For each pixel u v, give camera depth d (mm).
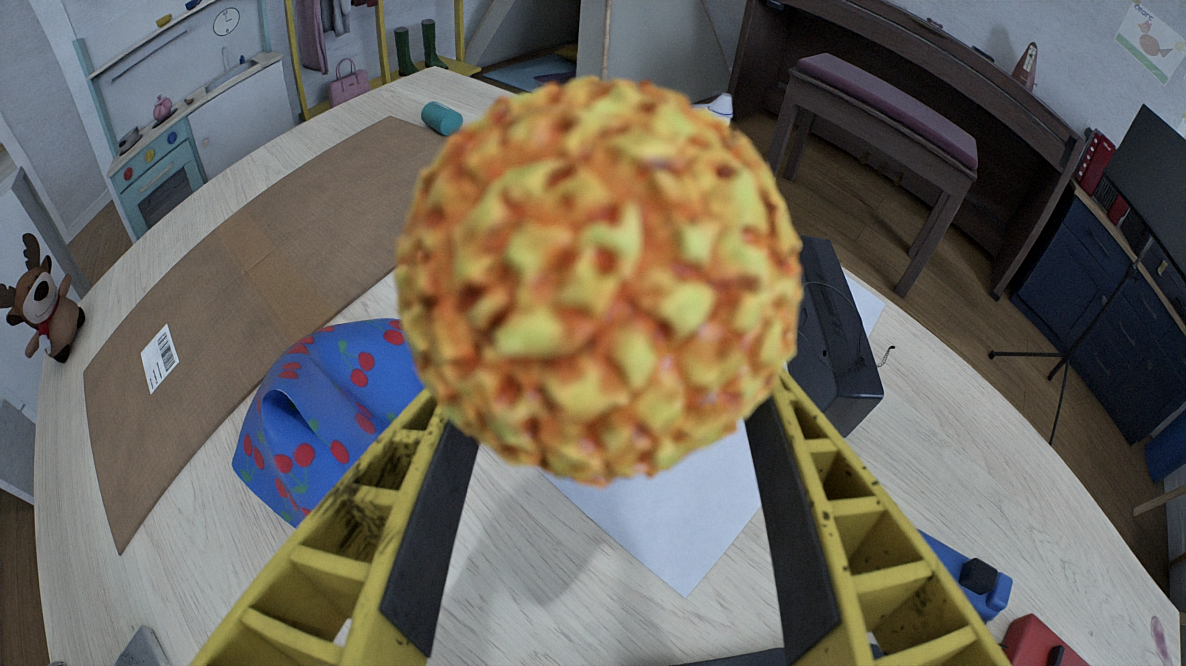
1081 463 896
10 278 241
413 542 69
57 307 230
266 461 236
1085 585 206
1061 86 861
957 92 1282
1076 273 1007
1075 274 1013
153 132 761
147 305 323
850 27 1172
